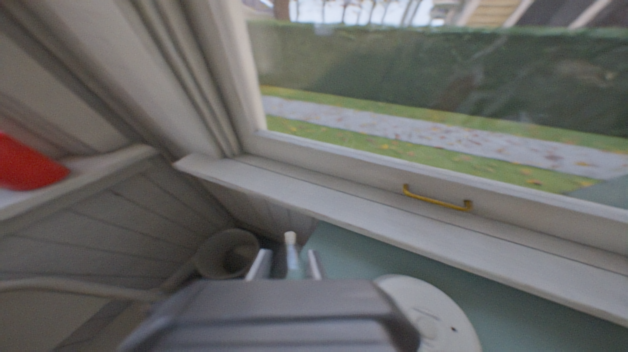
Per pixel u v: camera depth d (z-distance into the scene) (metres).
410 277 0.252
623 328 0.222
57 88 0.278
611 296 0.190
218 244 0.829
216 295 0.073
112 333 0.404
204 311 0.064
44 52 0.263
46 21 0.236
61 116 0.294
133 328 0.411
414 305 0.205
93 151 0.361
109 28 0.184
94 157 0.354
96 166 0.333
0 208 0.255
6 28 0.232
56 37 0.255
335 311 0.066
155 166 0.483
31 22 0.234
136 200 0.482
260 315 0.063
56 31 0.245
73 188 0.311
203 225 0.788
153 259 0.631
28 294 0.252
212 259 0.798
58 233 0.373
